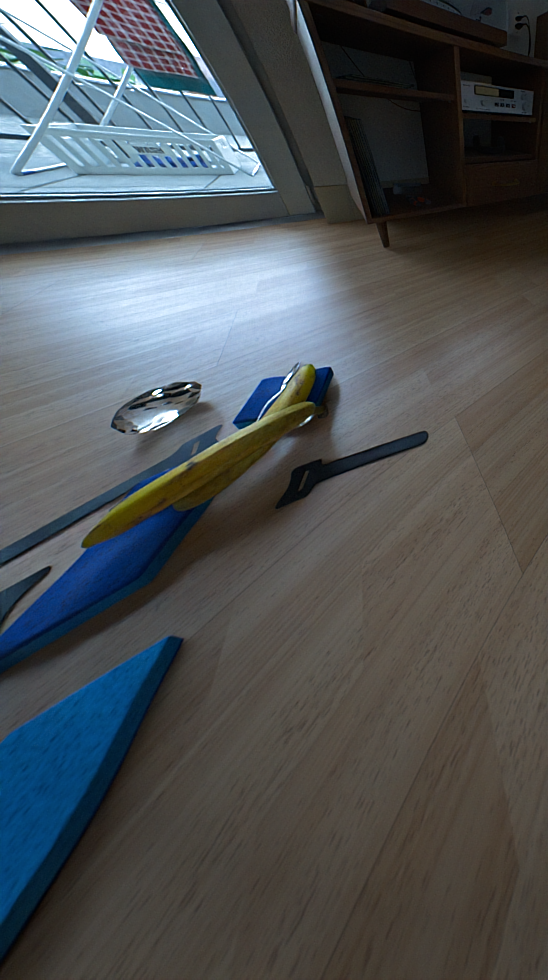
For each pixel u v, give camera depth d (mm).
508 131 1294
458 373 503
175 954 218
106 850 237
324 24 706
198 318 614
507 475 368
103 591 294
